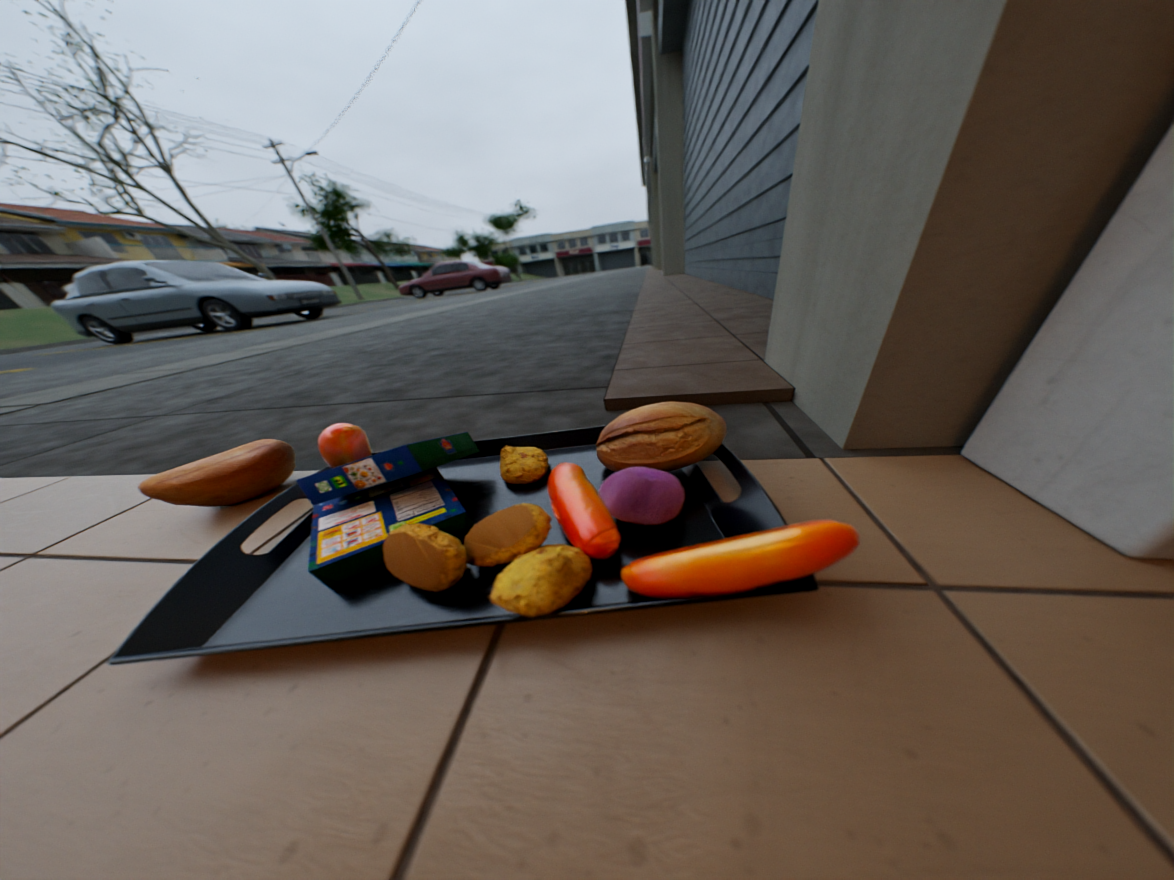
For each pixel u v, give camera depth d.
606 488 0.324
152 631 0.262
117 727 0.225
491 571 0.306
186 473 0.435
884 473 0.373
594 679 0.218
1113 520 0.255
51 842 0.177
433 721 0.207
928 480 0.354
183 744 0.212
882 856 0.144
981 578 0.250
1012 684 0.192
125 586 0.349
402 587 0.301
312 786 0.186
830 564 0.218
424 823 0.169
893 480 0.361
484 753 0.190
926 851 0.143
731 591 0.230
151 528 0.442
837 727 0.183
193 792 0.189
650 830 0.158
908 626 0.226
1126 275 0.239
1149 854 0.137
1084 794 0.153
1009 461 0.328
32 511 0.525
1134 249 0.235
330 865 0.159
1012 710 0.181
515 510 0.308
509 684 0.221
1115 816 0.146
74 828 0.181
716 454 0.389
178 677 0.252
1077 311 0.268
